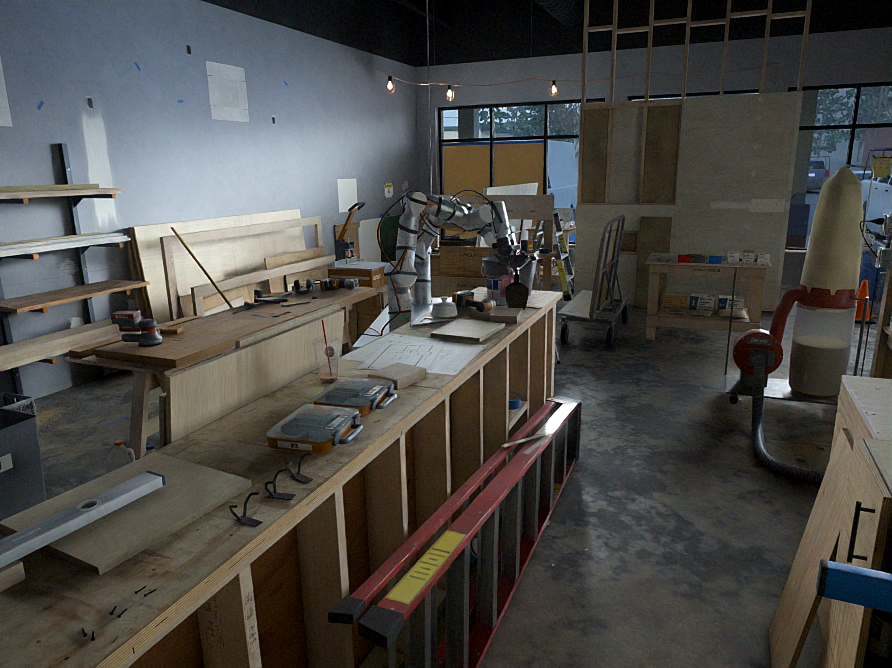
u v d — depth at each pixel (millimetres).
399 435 2030
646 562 2809
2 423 3047
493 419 3167
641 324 6987
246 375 2096
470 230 3585
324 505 1722
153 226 5761
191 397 1876
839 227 4147
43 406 4838
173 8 5918
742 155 7166
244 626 1394
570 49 9556
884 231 3488
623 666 2229
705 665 2227
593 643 2339
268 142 7303
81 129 5171
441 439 2420
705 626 2414
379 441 1842
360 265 5368
